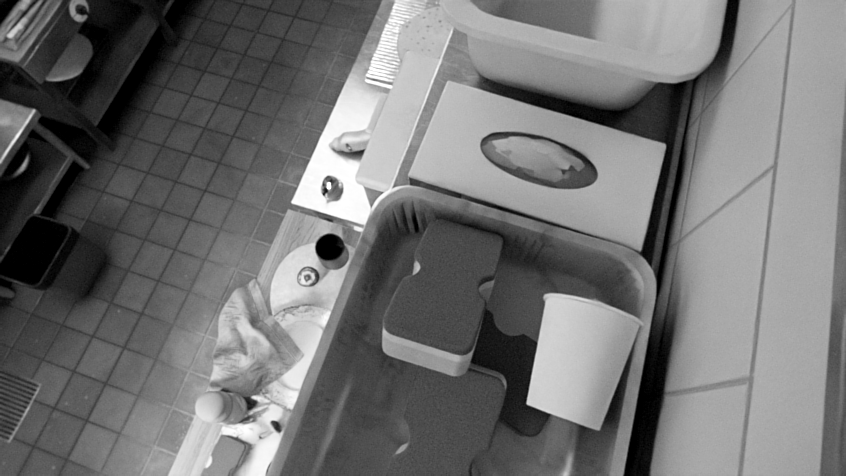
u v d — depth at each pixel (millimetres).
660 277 531
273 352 1375
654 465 414
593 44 513
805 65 367
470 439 412
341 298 456
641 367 430
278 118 2714
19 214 2405
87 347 2329
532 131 556
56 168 2484
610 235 513
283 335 1404
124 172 2627
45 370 2296
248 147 2659
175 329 2345
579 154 549
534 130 556
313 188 1568
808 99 349
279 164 2621
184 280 2424
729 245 400
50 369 2297
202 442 1329
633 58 506
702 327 404
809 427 256
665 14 640
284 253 1500
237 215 2530
